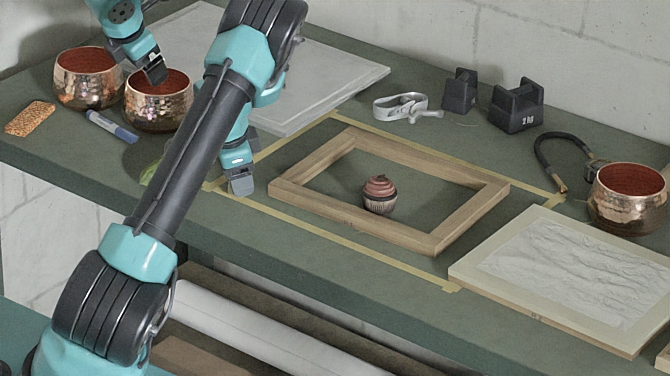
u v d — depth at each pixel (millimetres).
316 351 3546
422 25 3425
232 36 2391
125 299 2277
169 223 2330
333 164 3060
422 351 3781
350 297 2715
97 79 3152
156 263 2305
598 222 2891
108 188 2958
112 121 3161
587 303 2655
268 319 3637
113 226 2322
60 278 3733
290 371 3578
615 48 3180
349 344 3724
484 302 2697
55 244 3678
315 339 3586
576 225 2869
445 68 3433
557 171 3078
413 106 3212
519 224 2863
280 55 2408
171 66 3337
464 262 2752
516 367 2566
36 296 3681
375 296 2697
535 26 3266
